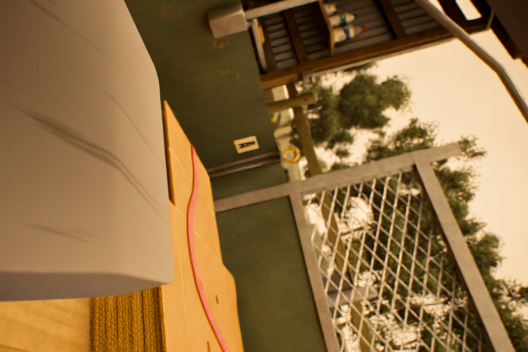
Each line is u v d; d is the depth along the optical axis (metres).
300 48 3.021
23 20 0.068
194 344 0.671
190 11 0.847
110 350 0.569
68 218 0.059
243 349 1.097
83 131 0.069
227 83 1.034
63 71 0.071
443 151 1.257
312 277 1.147
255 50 3.167
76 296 0.075
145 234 0.078
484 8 2.884
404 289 43.170
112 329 0.582
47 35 0.071
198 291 0.768
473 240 44.442
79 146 0.067
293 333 1.094
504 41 2.735
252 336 1.108
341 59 2.870
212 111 1.110
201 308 0.761
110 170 0.071
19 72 0.063
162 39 0.892
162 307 0.577
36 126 0.061
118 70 0.086
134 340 0.567
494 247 43.780
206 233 0.953
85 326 0.580
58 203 0.059
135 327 0.575
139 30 0.863
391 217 47.802
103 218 0.065
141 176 0.084
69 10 0.079
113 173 0.071
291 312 1.119
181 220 0.772
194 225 0.860
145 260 0.075
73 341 0.544
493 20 2.823
